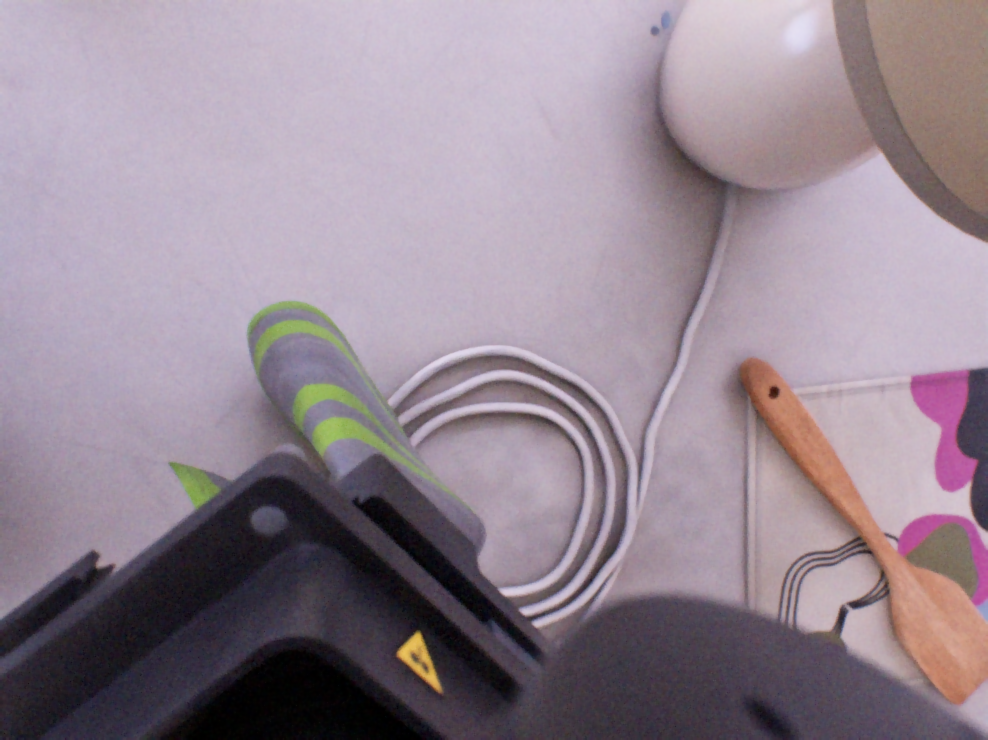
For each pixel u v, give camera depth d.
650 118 0.358
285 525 0.095
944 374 0.439
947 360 0.441
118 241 0.299
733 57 0.285
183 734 0.105
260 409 0.326
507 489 0.370
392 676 0.088
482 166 0.337
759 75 0.280
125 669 0.099
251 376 0.322
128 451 0.313
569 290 0.361
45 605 0.112
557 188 0.350
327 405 0.224
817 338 0.411
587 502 0.379
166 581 0.095
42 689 0.098
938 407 0.442
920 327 0.431
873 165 0.402
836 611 0.445
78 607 0.098
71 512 0.311
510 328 0.355
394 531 0.117
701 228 0.377
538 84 0.339
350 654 0.083
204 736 0.100
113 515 0.316
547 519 0.380
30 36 0.280
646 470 0.387
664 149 0.363
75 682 0.098
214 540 0.094
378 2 0.312
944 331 0.437
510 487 0.370
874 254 0.412
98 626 0.096
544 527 0.380
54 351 0.299
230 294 0.314
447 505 0.217
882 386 0.427
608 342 0.373
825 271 0.405
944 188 0.194
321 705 0.097
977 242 0.432
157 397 0.313
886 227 0.412
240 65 0.301
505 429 0.363
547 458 0.373
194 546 0.093
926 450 0.445
